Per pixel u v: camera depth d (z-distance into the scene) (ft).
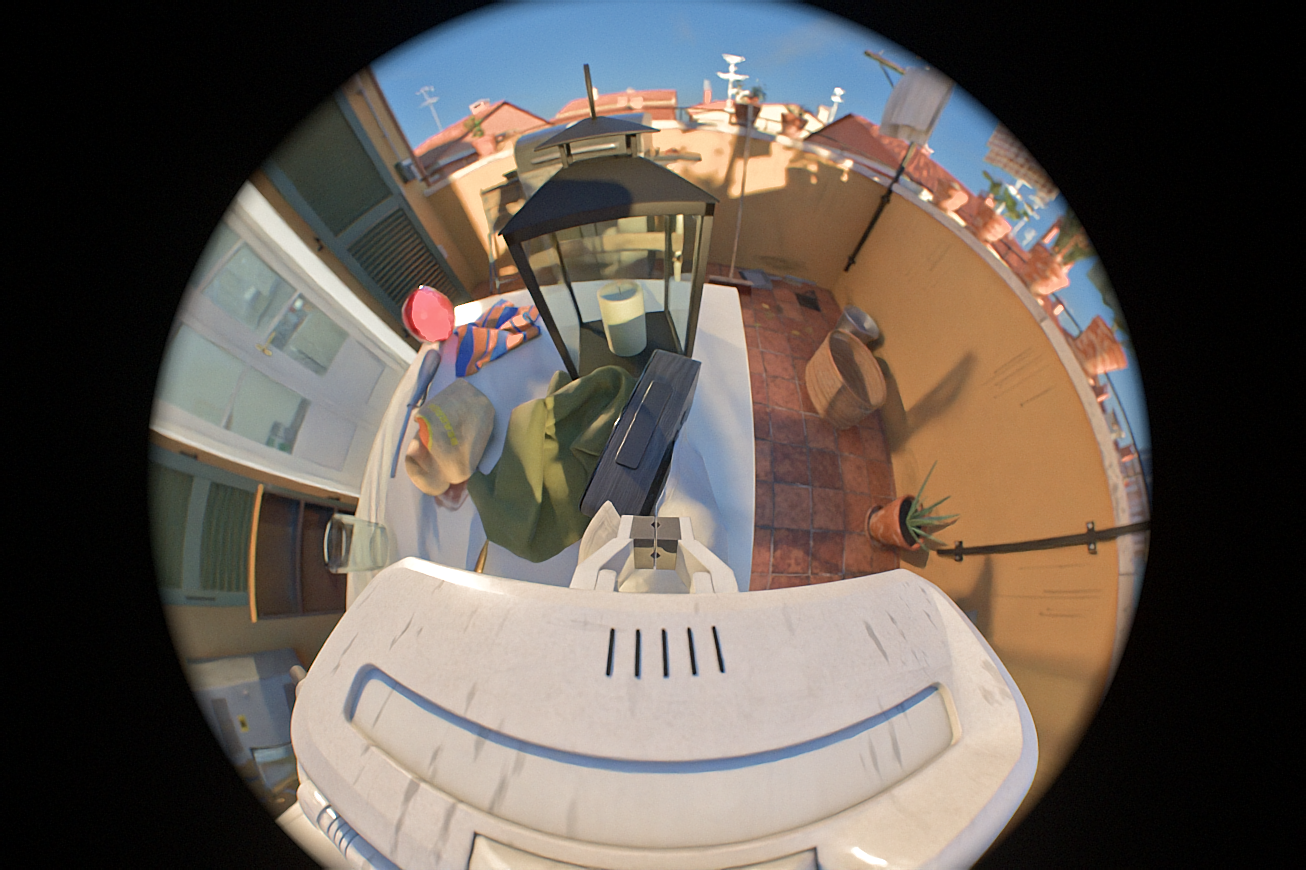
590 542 0.447
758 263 4.543
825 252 3.603
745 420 0.881
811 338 4.030
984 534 1.344
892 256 2.237
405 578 0.166
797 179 2.196
